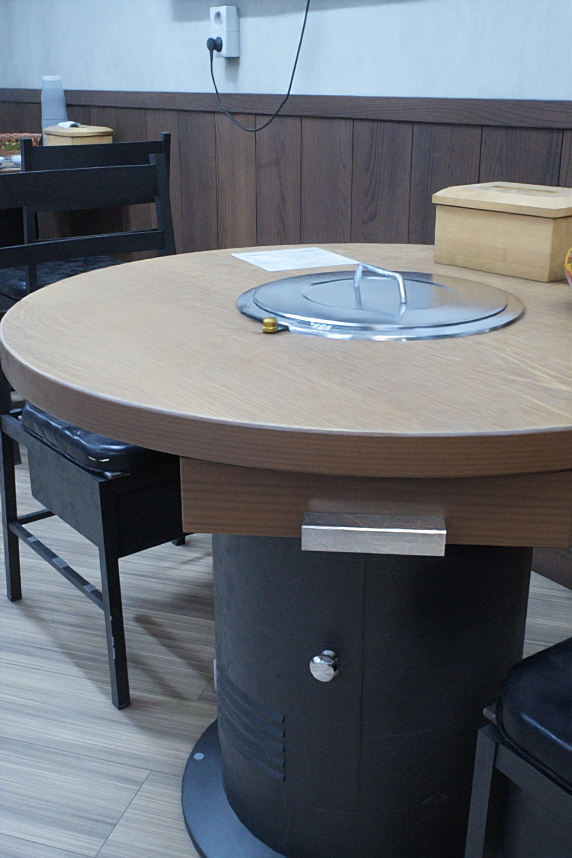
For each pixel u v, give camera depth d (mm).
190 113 2744
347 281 1233
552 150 1774
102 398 835
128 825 1343
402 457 752
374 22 2073
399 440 747
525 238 1288
